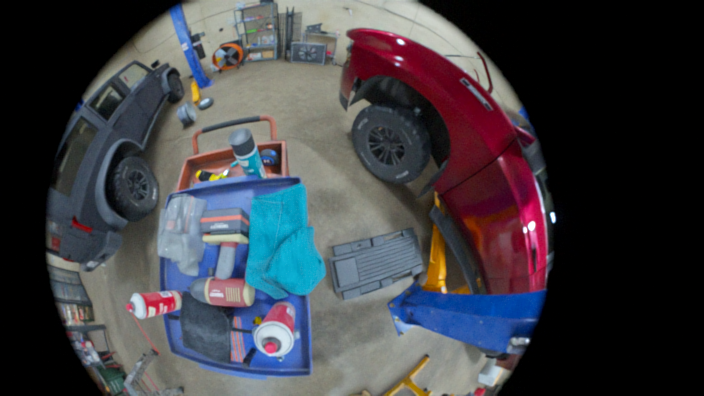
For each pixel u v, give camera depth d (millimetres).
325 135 1722
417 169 1041
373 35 384
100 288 1132
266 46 2209
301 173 1585
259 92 1995
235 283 360
